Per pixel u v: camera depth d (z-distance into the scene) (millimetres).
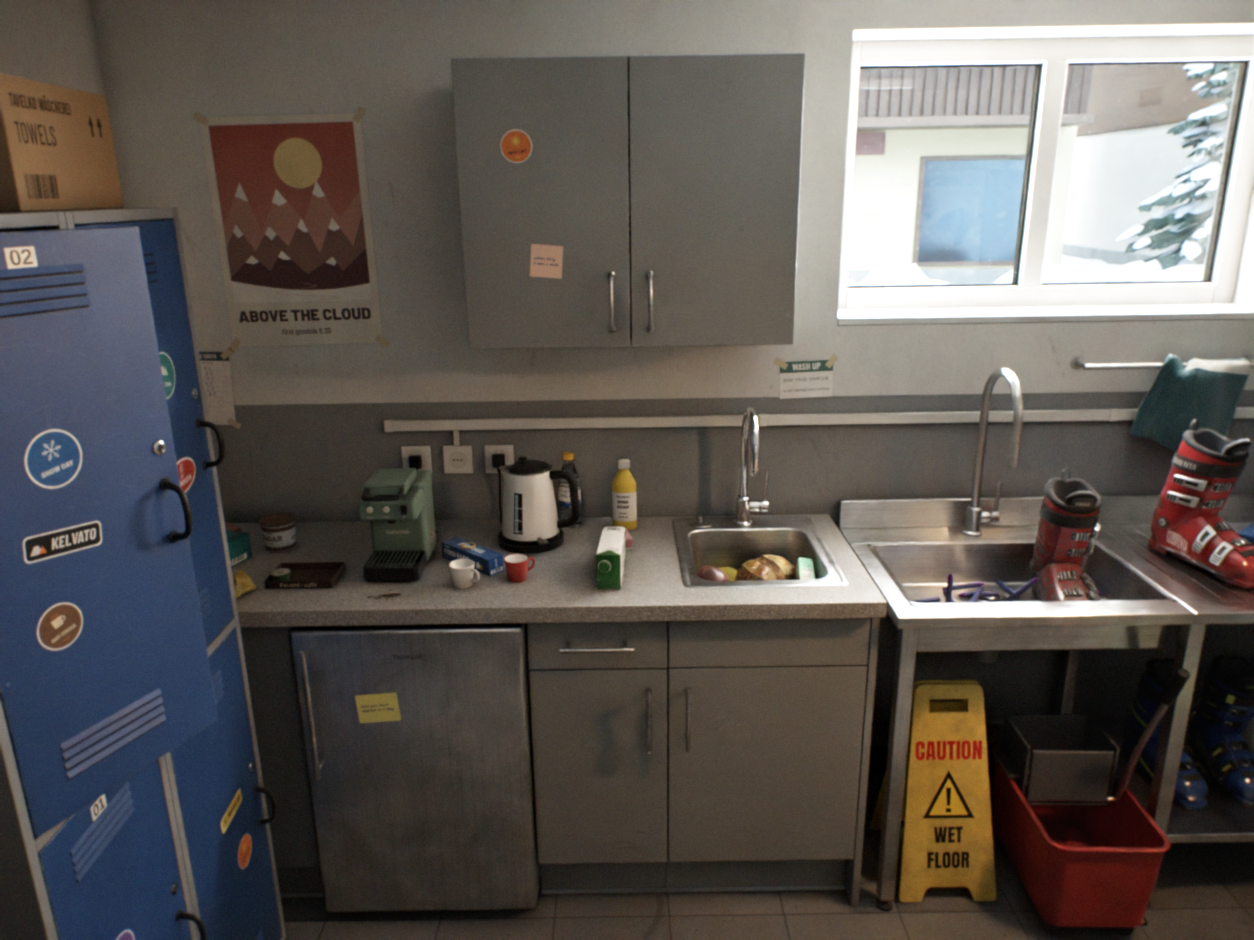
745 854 2353
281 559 2404
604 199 2135
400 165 2408
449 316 2523
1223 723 2502
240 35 2315
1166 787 2282
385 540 2327
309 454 2637
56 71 2152
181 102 2361
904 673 2186
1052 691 2870
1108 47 2477
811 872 2448
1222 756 2490
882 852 2349
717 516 2671
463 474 2656
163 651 1479
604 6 2299
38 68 2084
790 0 2296
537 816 2317
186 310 1793
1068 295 2671
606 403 2596
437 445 2630
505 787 2245
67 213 1408
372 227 2454
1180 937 2289
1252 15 2309
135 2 2293
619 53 2330
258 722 2235
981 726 2384
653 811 2314
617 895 2454
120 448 1368
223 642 1938
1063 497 2391
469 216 2145
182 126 2378
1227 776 2457
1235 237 2624
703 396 2592
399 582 2250
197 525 1826
